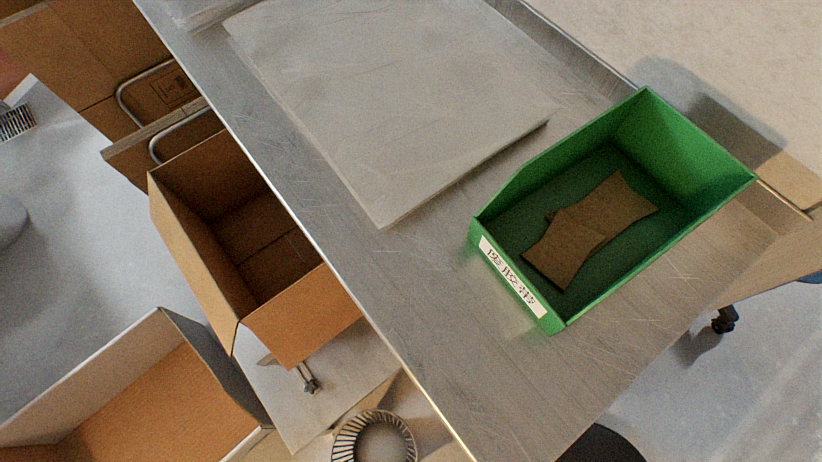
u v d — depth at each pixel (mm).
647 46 356
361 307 335
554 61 439
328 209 371
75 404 1387
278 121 413
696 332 1592
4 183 1917
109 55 1230
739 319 1610
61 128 2042
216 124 1353
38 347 1608
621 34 369
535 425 297
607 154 386
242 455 1408
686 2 312
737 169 300
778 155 322
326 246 357
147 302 1675
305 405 1119
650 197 367
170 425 1484
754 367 1537
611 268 340
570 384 308
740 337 1582
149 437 1469
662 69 357
